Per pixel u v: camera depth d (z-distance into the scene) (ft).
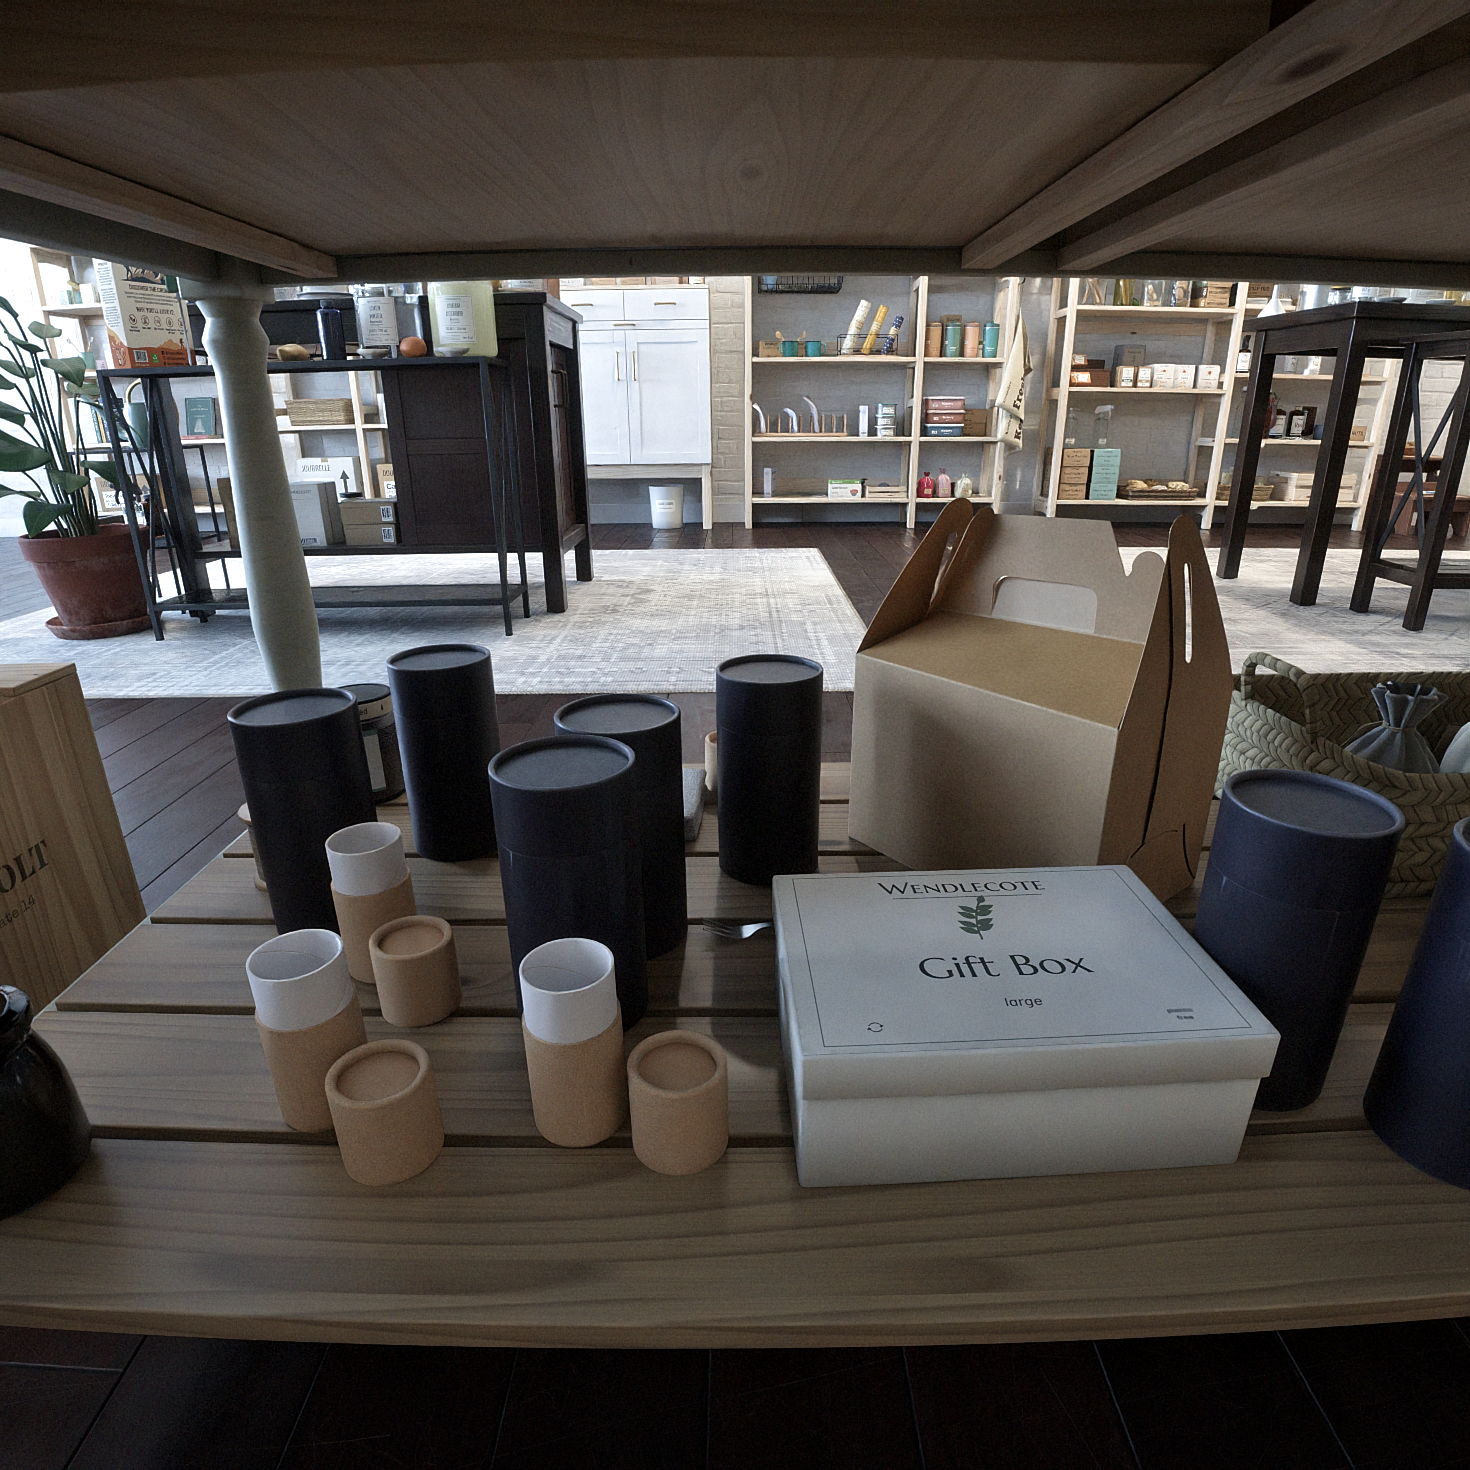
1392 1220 1.226
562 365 9.172
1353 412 8.069
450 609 8.786
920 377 13.874
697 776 2.635
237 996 1.755
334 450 15.208
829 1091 1.236
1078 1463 1.577
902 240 2.311
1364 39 0.861
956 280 14.262
